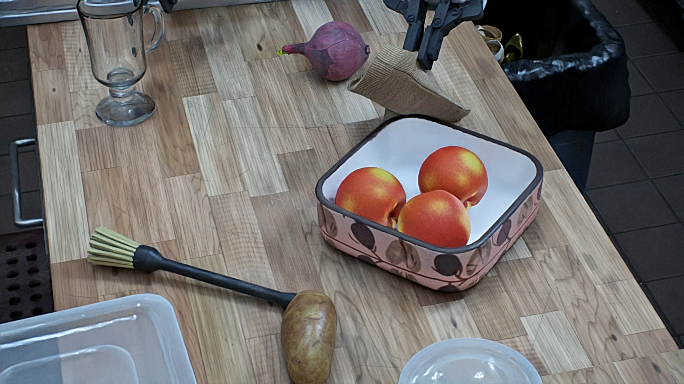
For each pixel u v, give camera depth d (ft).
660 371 3.962
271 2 5.917
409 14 4.629
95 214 4.728
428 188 4.512
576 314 4.262
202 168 4.934
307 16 5.812
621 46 6.108
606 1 11.689
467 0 4.688
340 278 4.425
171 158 4.989
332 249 4.546
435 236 4.273
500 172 4.704
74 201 4.791
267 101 5.283
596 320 4.238
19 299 8.689
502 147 4.645
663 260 8.906
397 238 4.258
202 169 4.929
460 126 5.116
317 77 5.416
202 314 4.299
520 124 5.118
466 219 4.332
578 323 4.229
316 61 5.288
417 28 4.597
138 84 5.403
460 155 4.505
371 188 4.392
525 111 5.188
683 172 9.686
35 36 5.724
